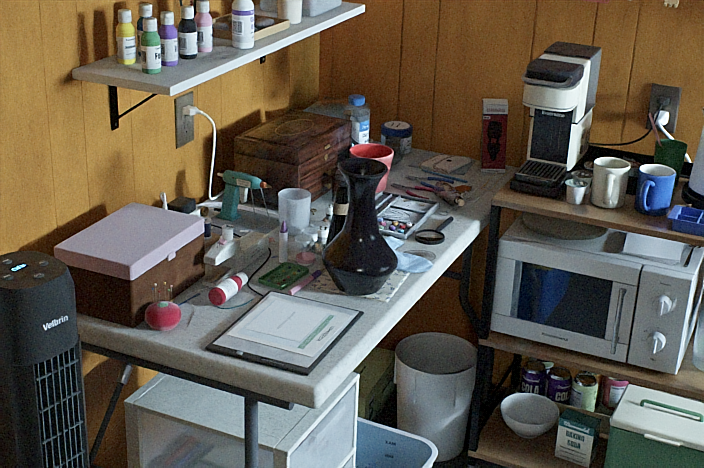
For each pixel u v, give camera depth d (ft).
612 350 7.967
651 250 8.019
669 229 7.596
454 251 7.682
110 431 7.823
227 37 7.425
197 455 7.295
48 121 6.521
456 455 9.476
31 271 5.675
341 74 9.704
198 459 7.169
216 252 6.920
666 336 7.904
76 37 6.600
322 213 8.139
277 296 6.822
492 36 8.982
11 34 6.079
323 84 9.817
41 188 6.582
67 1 6.458
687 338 8.223
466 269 9.687
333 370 6.075
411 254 7.487
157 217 6.918
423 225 7.999
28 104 6.324
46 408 5.786
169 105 7.680
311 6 8.207
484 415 10.097
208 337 6.357
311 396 5.892
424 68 9.342
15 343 5.580
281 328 6.432
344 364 6.164
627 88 8.659
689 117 8.529
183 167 8.014
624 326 8.017
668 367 7.983
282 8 7.868
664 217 7.796
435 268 7.371
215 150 8.390
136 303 6.389
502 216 9.519
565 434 8.745
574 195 7.933
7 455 5.932
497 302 8.398
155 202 7.764
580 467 8.741
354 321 6.563
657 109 8.595
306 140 8.072
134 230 6.718
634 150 8.809
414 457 8.927
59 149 6.664
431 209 8.185
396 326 10.403
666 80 8.504
